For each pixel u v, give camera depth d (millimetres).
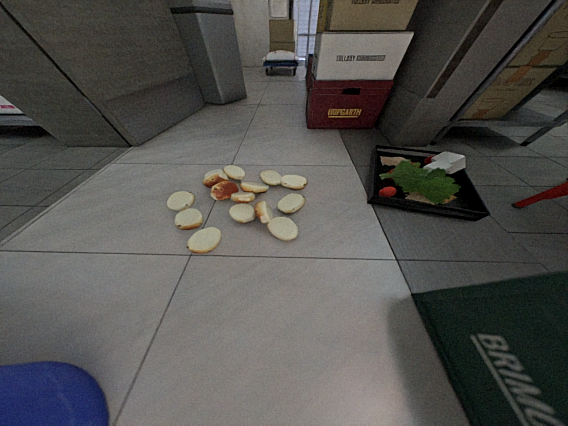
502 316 256
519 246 543
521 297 236
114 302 436
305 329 395
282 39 2427
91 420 276
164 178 800
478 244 548
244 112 1437
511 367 245
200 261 512
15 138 1106
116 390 329
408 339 382
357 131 1158
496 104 838
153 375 343
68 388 287
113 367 352
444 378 339
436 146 1005
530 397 226
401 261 510
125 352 368
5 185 769
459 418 304
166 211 654
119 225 608
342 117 1102
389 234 576
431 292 376
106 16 761
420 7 815
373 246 545
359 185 758
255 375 343
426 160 833
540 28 594
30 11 572
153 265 505
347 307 426
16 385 250
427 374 343
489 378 272
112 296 446
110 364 355
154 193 727
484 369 278
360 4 713
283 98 1721
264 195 715
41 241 563
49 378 287
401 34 778
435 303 370
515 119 895
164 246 548
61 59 657
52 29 623
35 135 1137
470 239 561
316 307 426
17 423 214
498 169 839
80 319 411
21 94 771
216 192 646
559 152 951
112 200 698
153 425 300
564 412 199
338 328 396
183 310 423
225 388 330
